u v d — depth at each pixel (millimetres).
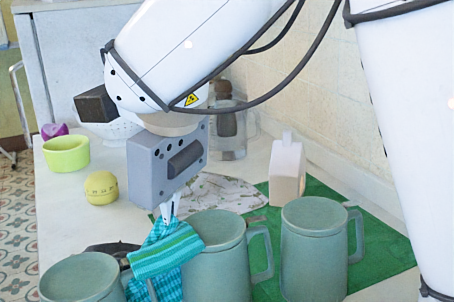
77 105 500
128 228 805
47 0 1286
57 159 1023
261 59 1201
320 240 553
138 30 349
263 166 1020
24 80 3410
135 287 564
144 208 483
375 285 634
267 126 1209
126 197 914
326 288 577
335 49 891
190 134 498
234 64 1378
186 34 334
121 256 689
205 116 516
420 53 221
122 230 800
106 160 1096
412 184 252
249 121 1312
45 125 1193
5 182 3021
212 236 554
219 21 325
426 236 260
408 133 241
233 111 336
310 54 309
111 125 1163
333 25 882
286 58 1077
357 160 894
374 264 675
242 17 328
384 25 228
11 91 3397
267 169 1004
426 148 237
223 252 535
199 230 568
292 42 1037
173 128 455
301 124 1073
